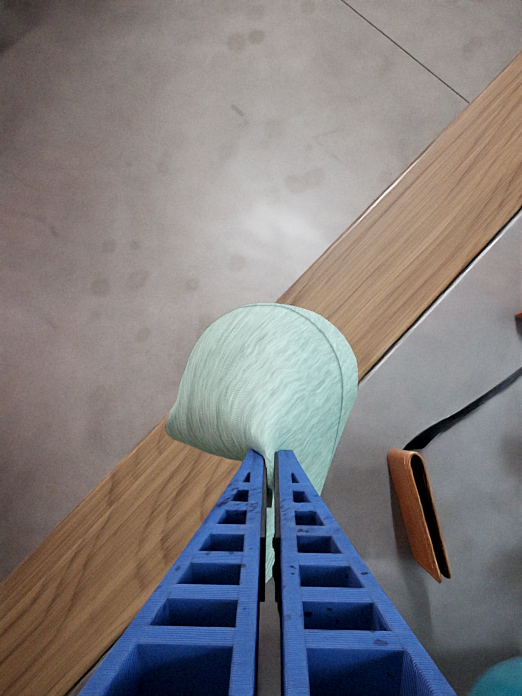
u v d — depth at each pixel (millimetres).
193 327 1550
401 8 1693
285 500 113
